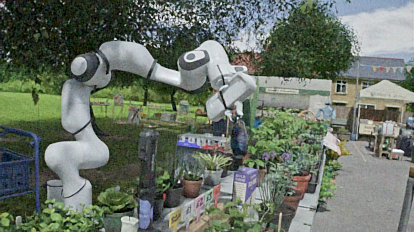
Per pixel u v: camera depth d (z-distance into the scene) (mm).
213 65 983
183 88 1098
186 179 1310
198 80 1034
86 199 1053
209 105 1001
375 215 2977
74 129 1045
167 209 1140
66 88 1050
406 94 10836
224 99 942
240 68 974
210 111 992
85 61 989
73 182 1015
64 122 1036
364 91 11609
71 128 1040
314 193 1480
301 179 1322
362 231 2547
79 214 719
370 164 6259
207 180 1527
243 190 1089
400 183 4480
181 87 1102
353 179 4733
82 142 1062
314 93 12286
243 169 1165
